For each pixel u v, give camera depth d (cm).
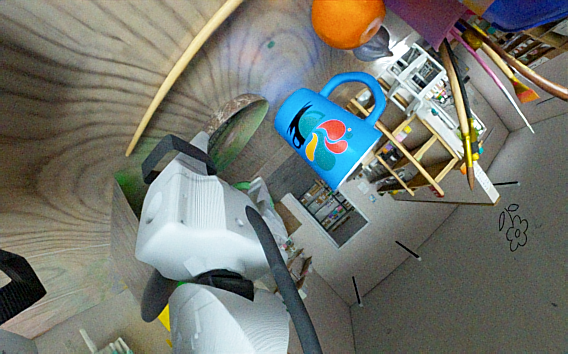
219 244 8.6
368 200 603.2
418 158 210.8
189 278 10.1
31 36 5.5
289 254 554.0
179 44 11.1
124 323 123.6
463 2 9.0
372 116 25.4
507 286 209.2
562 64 309.5
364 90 222.9
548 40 287.5
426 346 259.1
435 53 396.3
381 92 24.9
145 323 142.0
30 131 7.0
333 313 472.5
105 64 8.0
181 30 10.3
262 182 18.4
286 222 490.8
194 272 9.0
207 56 13.5
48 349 80.2
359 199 607.5
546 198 243.4
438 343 243.6
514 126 488.1
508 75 17.7
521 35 316.2
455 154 195.8
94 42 6.6
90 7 5.7
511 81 18.2
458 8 11.7
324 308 457.9
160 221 7.7
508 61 12.5
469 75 541.4
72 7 5.5
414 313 359.5
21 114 6.5
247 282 9.3
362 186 607.4
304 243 626.2
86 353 86.4
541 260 190.8
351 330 467.5
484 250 324.2
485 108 549.6
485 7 8.1
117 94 10.3
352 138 23.2
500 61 16.9
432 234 565.4
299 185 689.0
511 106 450.9
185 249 8.3
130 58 9.2
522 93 18.8
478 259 322.4
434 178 211.5
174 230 7.4
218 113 17.1
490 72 14.4
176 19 9.4
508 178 398.5
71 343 83.0
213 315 6.5
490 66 427.9
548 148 309.9
